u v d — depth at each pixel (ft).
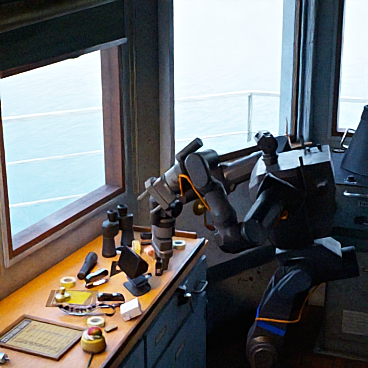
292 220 8.857
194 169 7.966
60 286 9.711
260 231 8.090
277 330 9.975
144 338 8.996
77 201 10.993
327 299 13.523
